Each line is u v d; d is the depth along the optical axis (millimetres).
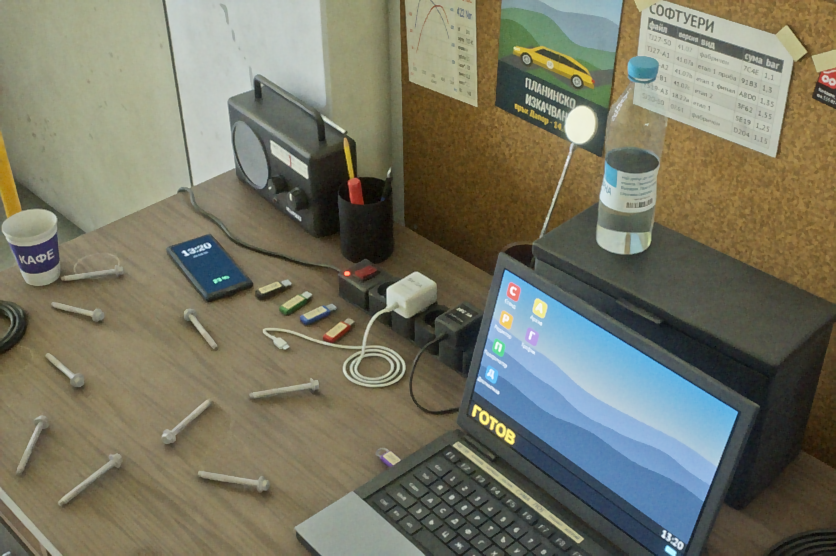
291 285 1622
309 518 1238
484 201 1768
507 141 1670
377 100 1833
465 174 1774
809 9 1224
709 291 1234
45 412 1412
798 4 1231
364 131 1842
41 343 1524
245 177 1833
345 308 1581
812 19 1227
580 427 1205
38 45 2802
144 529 1255
